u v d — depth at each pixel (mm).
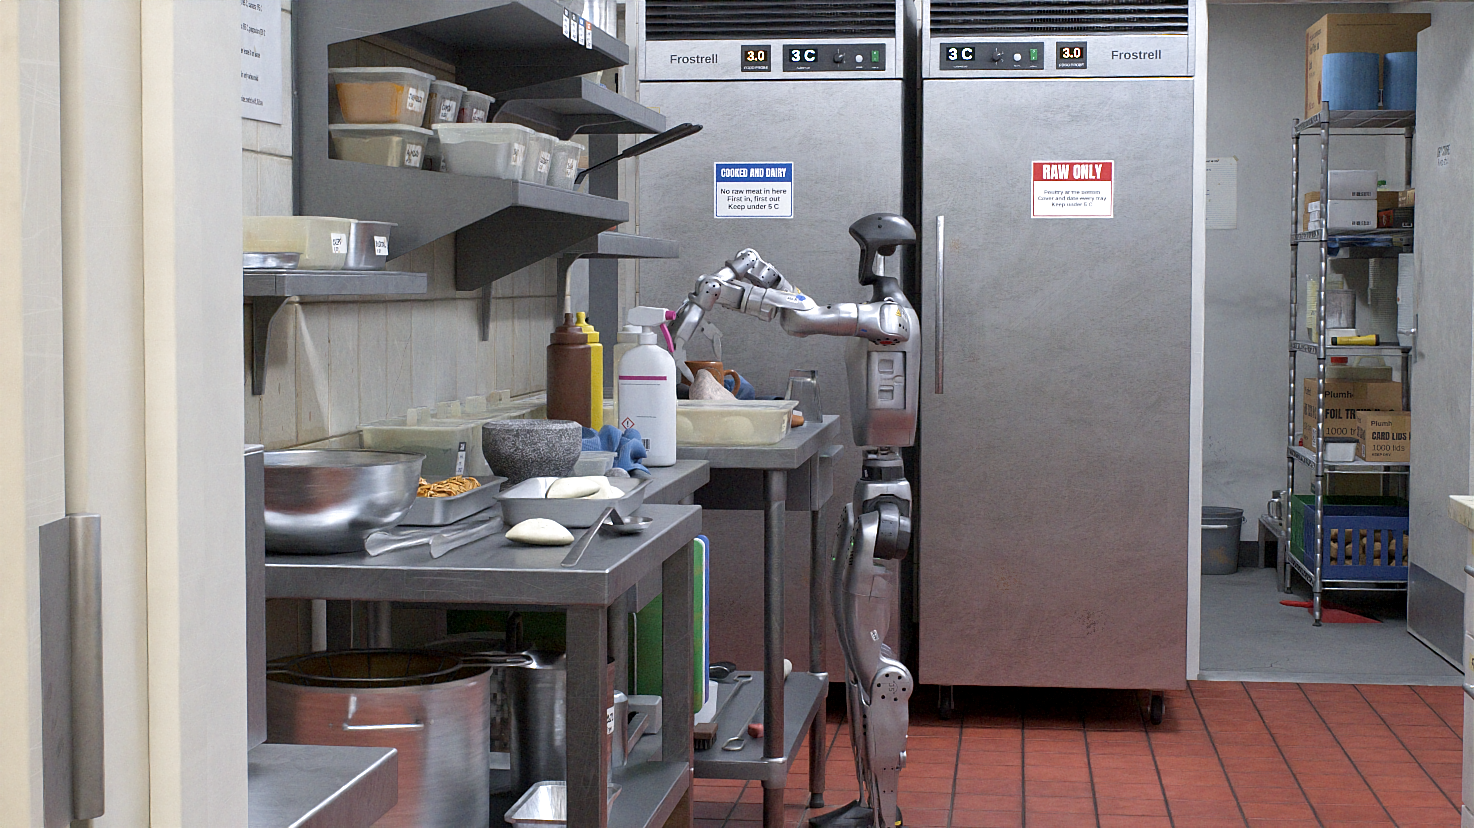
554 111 4853
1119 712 6182
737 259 4874
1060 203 5828
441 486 3008
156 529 790
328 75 3327
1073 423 5853
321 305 3305
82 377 739
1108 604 5866
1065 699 6375
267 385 3070
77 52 733
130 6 772
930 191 5869
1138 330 5820
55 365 717
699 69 5932
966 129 5849
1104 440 5846
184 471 795
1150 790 5229
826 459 4841
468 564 2524
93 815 737
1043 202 5833
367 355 3541
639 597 3359
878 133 5878
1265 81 9249
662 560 2857
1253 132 9266
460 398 4134
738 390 4827
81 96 735
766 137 5915
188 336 797
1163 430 5825
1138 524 5846
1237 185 9285
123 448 770
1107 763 5524
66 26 733
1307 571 7969
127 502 774
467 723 2659
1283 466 9321
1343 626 7740
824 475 4794
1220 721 6056
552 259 4938
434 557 2565
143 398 788
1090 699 6375
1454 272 6923
